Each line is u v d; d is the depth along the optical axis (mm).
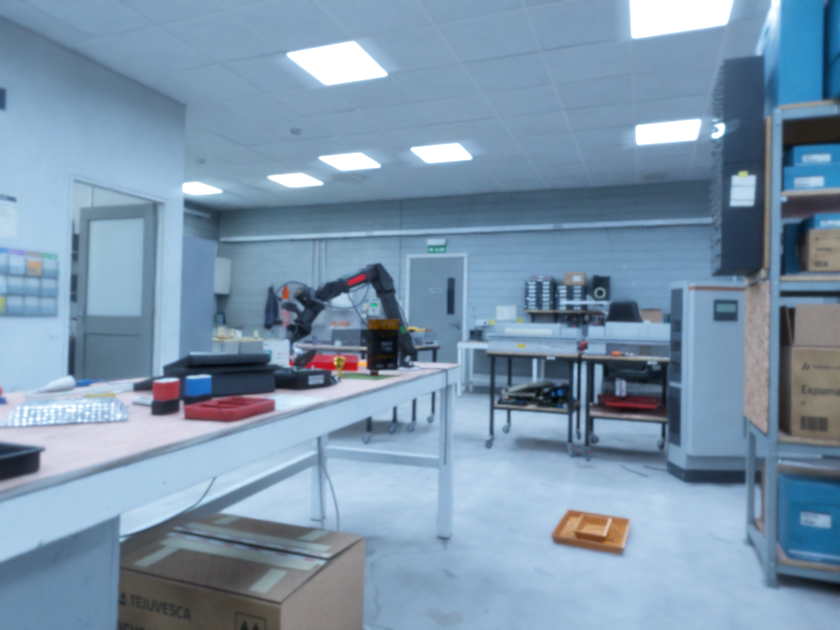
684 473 3804
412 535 2738
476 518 2999
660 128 5641
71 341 5503
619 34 3871
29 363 4030
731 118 2439
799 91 2281
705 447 3720
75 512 735
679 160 6727
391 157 6876
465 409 6828
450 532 2724
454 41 4018
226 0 3570
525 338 4629
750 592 2228
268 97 5115
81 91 4366
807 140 2667
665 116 5346
